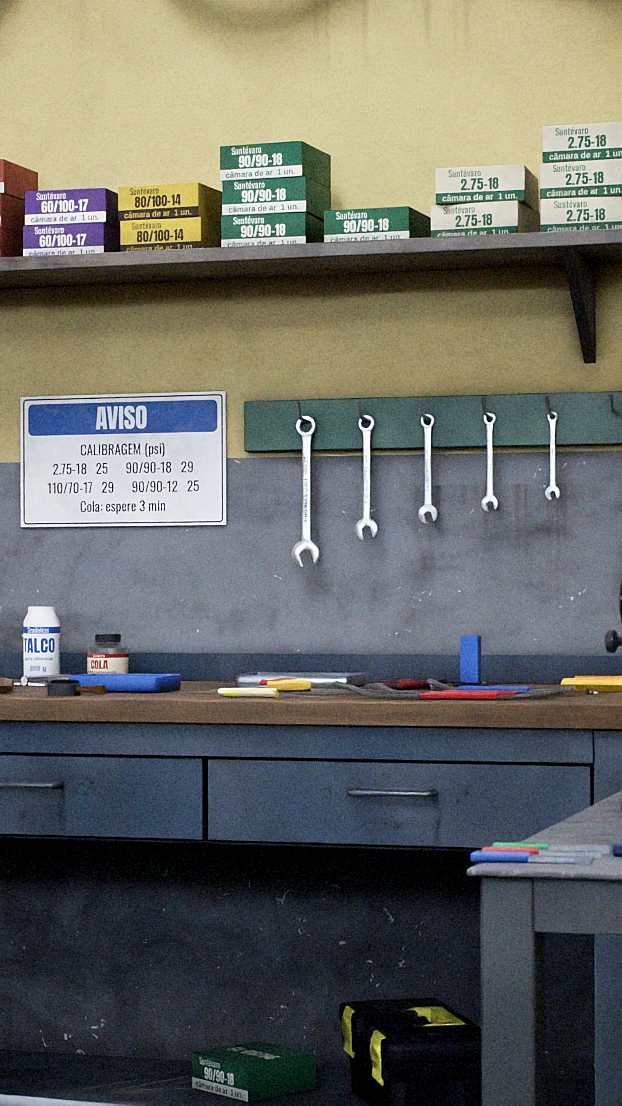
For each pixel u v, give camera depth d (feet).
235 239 13.395
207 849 14.112
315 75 13.938
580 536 13.473
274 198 13.335
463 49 13.681
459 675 13.626
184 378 14.166
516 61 13.591
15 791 12.163
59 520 14.378
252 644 14.036
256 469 14.033
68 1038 14.364
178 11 14.187
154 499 14.201
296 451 13.962
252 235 13.370
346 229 13.216
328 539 13.903
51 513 14.393
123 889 14.265
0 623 14.505
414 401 13.682
